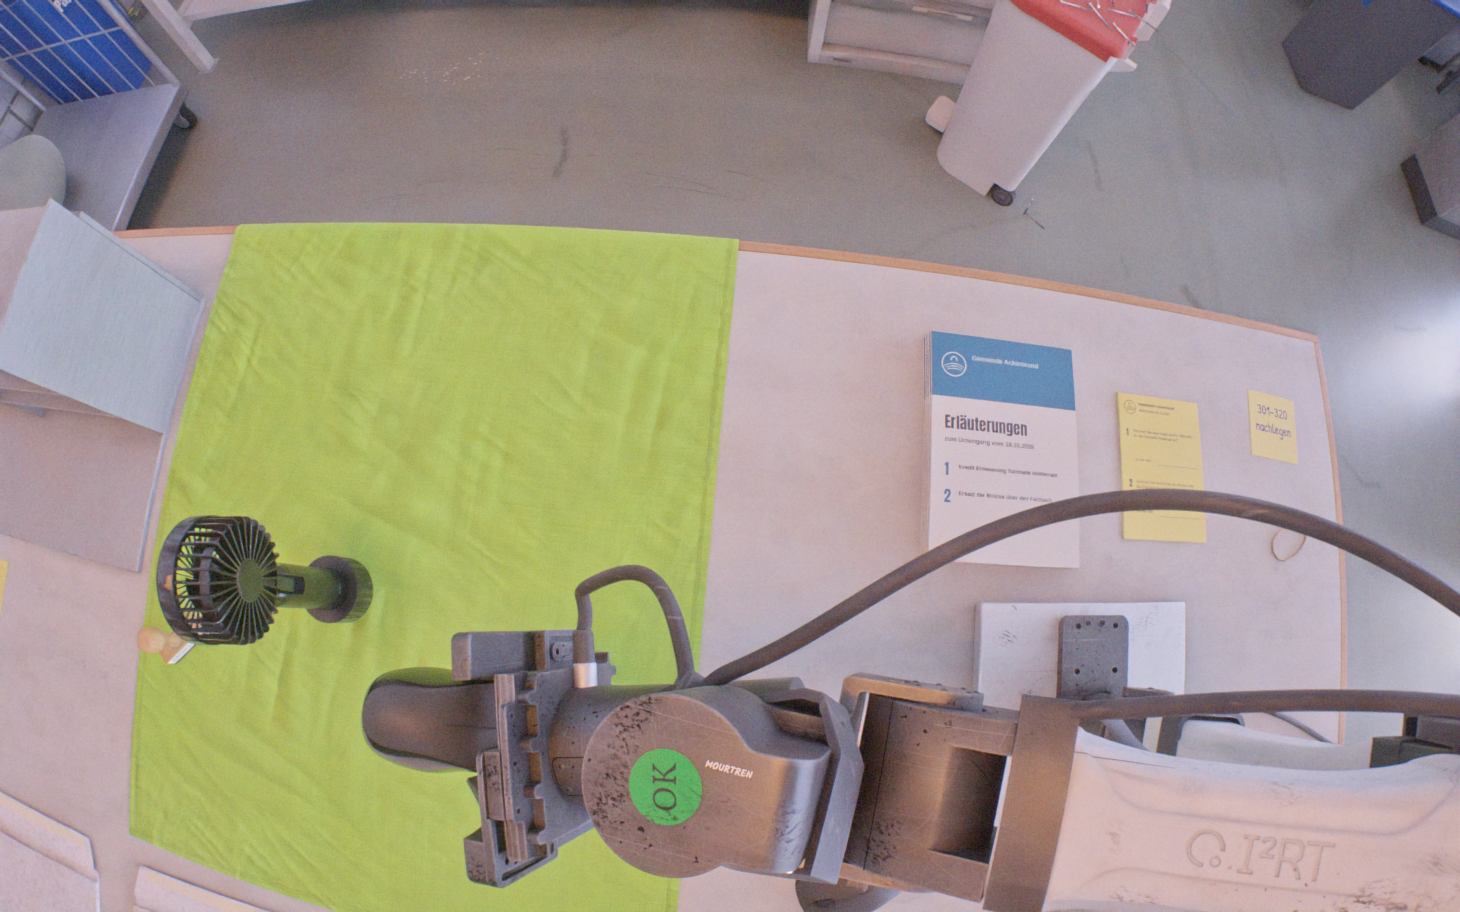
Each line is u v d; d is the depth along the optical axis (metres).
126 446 0.579
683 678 0.253
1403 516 1.334
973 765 0.214
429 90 1.598
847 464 0.592
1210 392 0.615
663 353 0.615
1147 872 0.167
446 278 0.633
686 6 1.675
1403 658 1.237
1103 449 0.598
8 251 0.399
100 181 1.359
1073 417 0.585
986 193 1.514
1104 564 0.571
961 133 1.400
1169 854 0.164
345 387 0.604
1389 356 1.455
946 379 0.592
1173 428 0.602
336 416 0.597
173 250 0.646
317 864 0.491
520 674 0.266
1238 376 0.621
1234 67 1.709
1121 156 1.579
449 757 0.327
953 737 0.216
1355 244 1.549
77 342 0.455
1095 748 0.195
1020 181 1.421
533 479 0.585
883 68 1.608
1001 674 0.529
